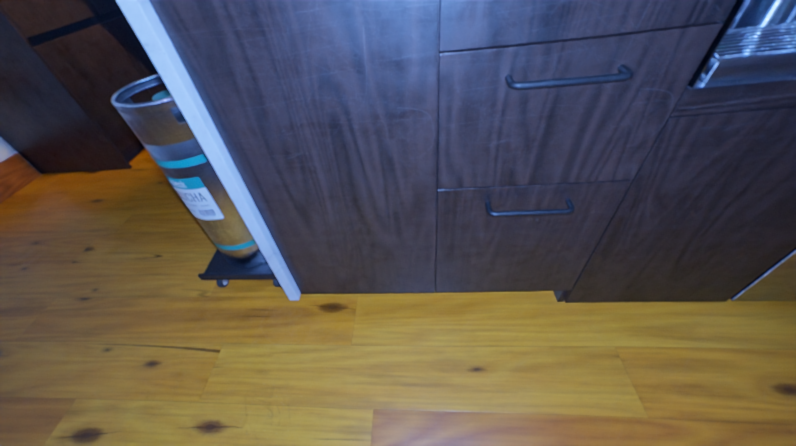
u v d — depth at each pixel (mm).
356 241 814
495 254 817
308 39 486
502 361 883
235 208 952
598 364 848
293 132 602
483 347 917
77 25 1702
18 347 1095
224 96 559
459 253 822
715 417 741
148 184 1763
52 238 1509
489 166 630
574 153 597
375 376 894
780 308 901
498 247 797
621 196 661
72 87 1611
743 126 542
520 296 1019
